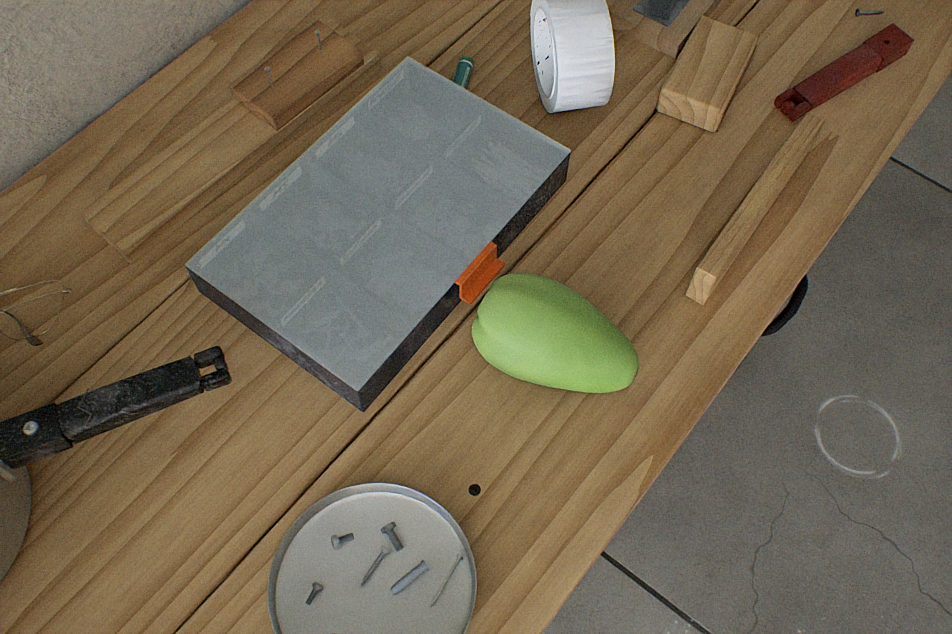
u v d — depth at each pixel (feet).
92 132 2.653
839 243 6.018
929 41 2.871
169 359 2.296
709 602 4.876
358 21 2.884
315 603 2.001
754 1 2.951
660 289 2.412
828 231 2.509
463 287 2.264
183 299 2.381
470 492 2.134
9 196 2.538
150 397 1.967
